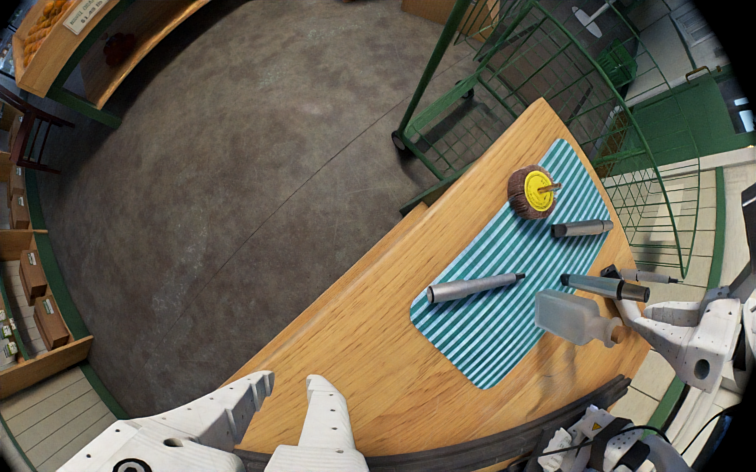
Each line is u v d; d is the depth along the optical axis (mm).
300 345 209
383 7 972
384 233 992
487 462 187
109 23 409
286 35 961
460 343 211
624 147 763
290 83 969
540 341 216
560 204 212
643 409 180
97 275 949
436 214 210
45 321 638
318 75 972
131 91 934
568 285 198
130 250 957
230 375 983
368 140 984
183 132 956
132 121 941
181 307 971
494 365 212
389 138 986
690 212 269
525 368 216
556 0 1004
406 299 211
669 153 423
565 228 198
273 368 208
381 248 671
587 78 1016
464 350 211
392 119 985
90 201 939
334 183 983
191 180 963
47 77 291
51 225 921
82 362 902
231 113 963
